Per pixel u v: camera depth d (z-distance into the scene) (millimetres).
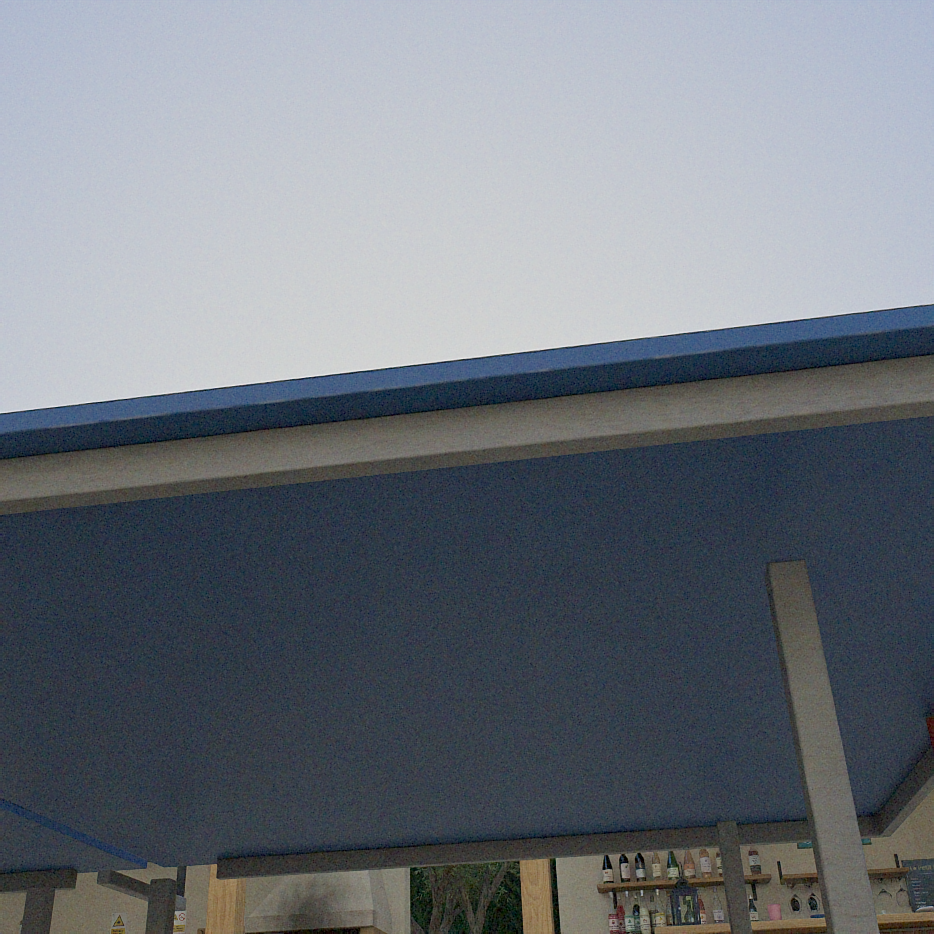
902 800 1722
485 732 1395
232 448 740
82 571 933
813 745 804
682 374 705
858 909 749
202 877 9054
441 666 1173
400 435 725
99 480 745
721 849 1722
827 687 822
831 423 698
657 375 705
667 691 1275
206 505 838
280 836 1905
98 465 750
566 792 1695
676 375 706
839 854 767
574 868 8650
